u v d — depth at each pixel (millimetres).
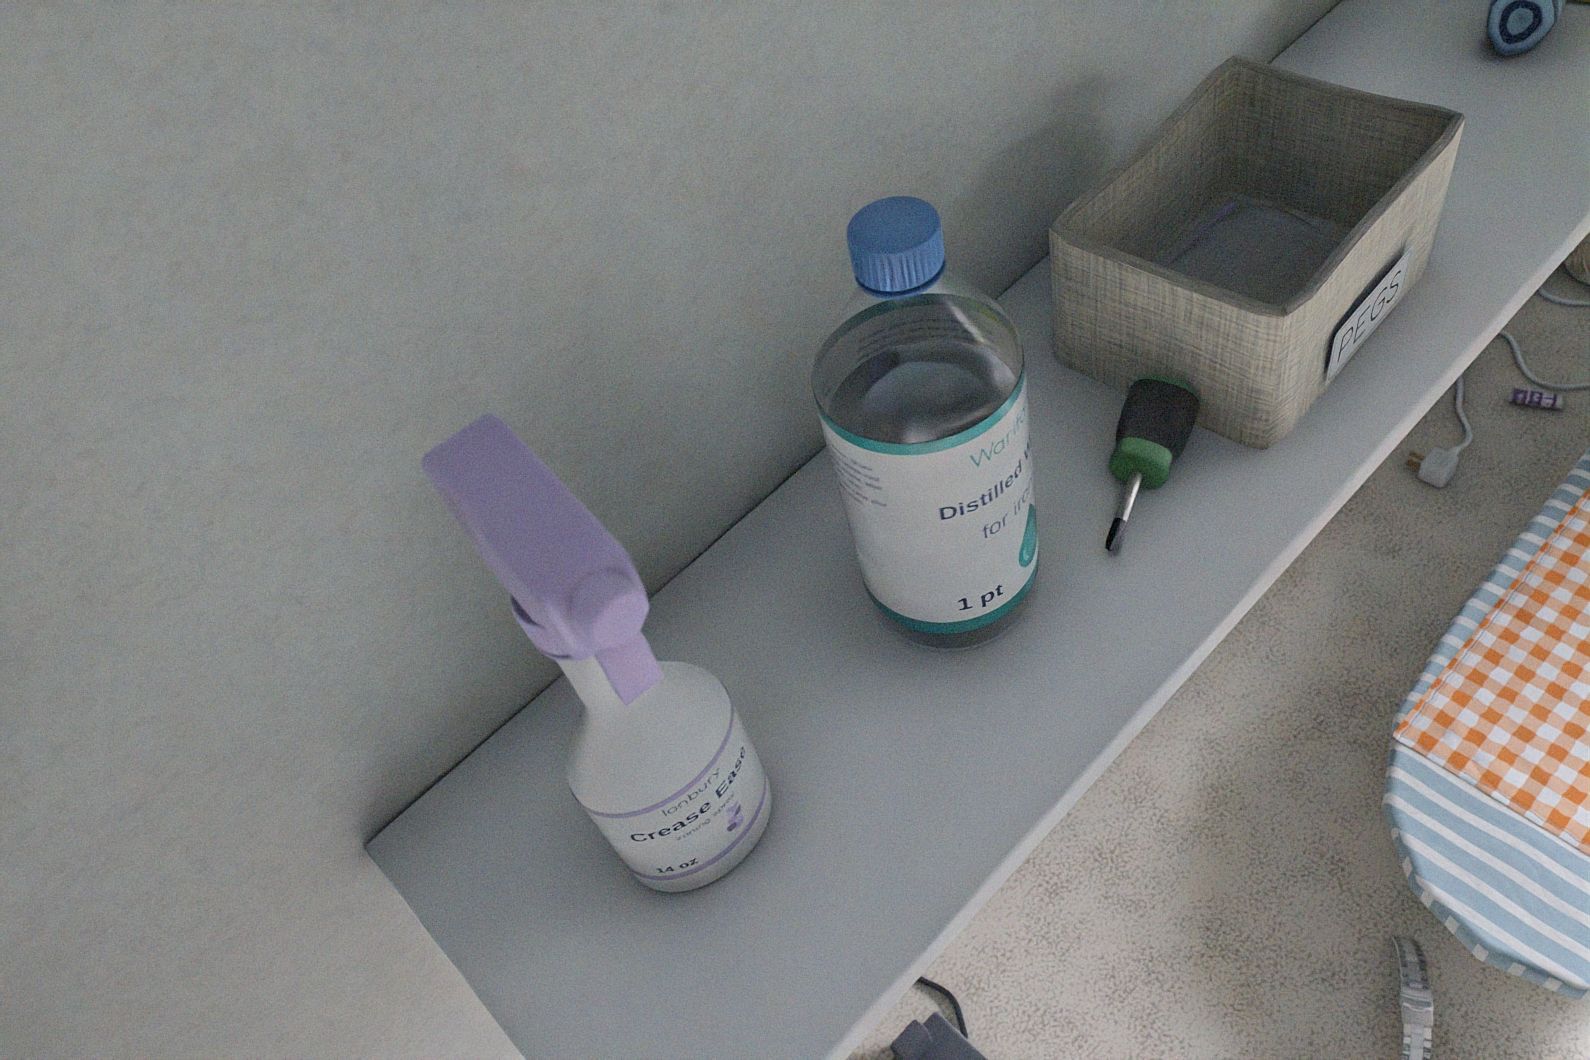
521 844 523
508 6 397
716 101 477
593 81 433
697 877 484
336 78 369
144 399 376
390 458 451
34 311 342
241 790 477
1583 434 1217
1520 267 621
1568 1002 904
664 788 432
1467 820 892
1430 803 905
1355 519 1206
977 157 611
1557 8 698
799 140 519
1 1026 451
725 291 532
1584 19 738
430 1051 655
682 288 513
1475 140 688
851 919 474
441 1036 655
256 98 356
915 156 577
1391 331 611
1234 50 738
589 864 511
